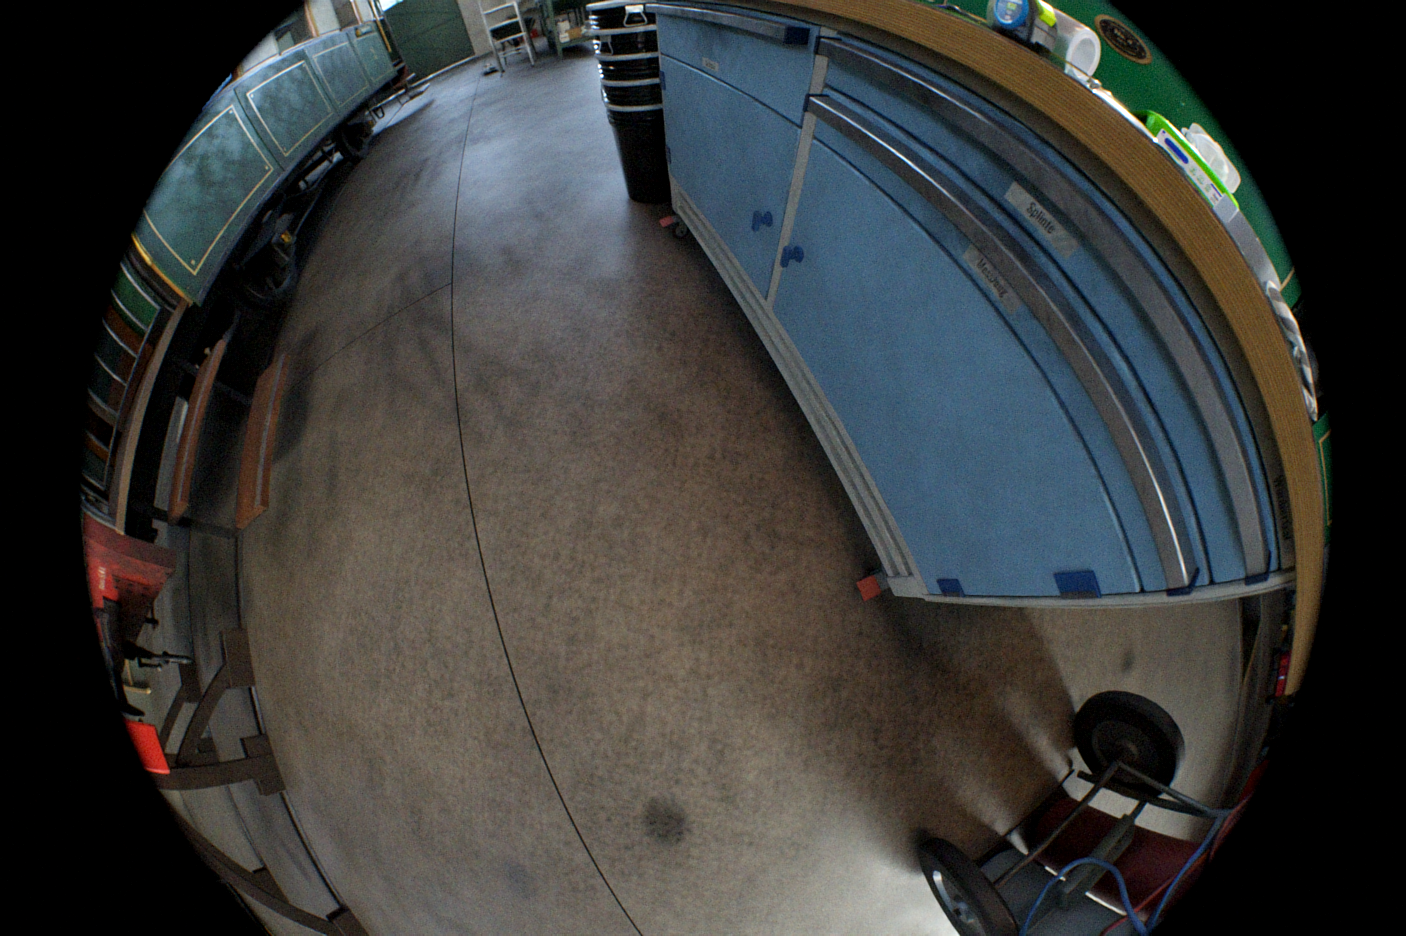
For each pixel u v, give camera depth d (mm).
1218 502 98
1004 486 321
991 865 486
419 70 3156
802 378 714
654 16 509
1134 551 182
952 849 430
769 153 444
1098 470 212
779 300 648
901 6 111
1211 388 82
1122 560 196
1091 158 103
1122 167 74
